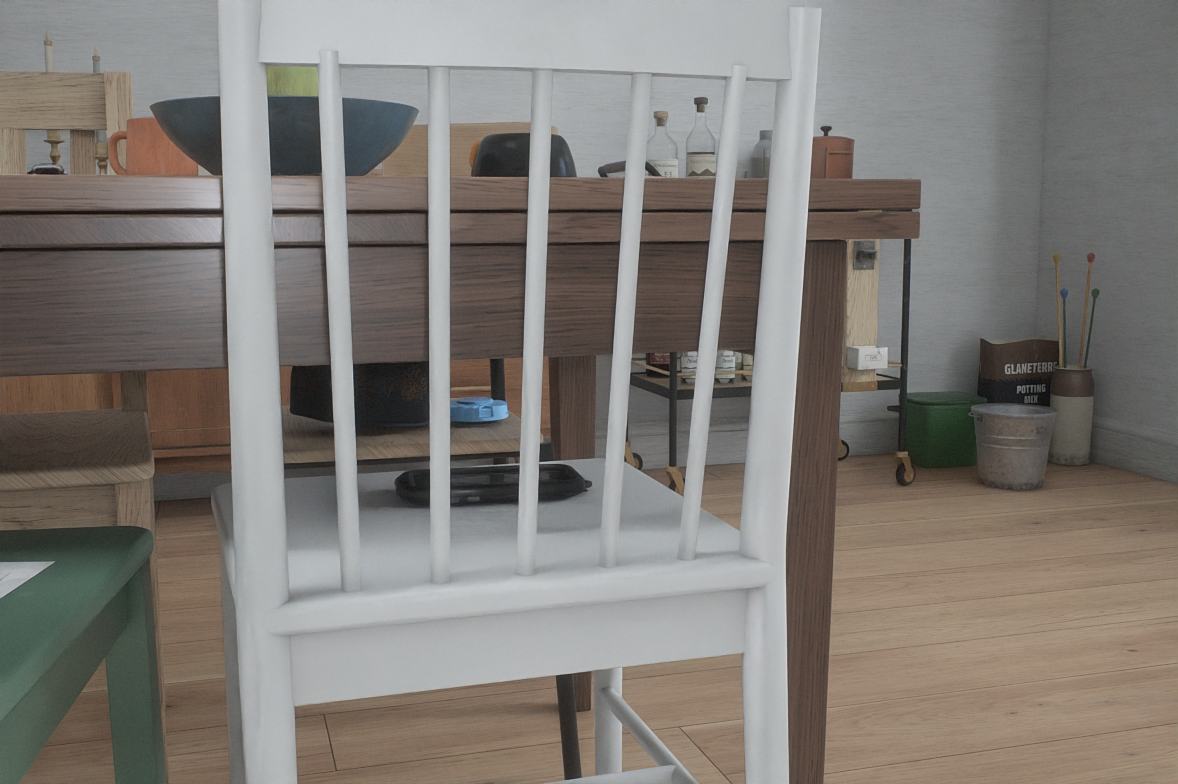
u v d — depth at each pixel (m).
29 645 0.743
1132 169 3.494
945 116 3.758
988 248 3.859
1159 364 3.427
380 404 1.476
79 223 0.823
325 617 0.826
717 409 3.667
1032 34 3.806
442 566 0.862
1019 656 2.021
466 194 0.894
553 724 1.757
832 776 1.585
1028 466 3.276
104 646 0.934
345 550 0.839
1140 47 3.442
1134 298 3.509
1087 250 3.690
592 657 0.901
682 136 3.527
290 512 1.088
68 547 0.973
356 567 0.845
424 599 0.846
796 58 0.835
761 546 0.921
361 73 3.253
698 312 1.020
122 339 0.896
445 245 0.796
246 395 0.779
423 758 1.647
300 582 0.872
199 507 3.149
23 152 1.682
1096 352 3.672
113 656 1.018
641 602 0.907
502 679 0.882
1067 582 2.437
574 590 0.878
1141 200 3.465
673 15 0.798
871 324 3.233
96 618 0.913
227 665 1.214
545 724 1.758
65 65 3.050
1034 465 3.280
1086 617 2.220
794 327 0.884
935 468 3.590
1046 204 3.862
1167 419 3.407
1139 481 3.389
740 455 3.688
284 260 0.921
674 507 1.097
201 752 1.671
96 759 1.651
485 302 0.968
